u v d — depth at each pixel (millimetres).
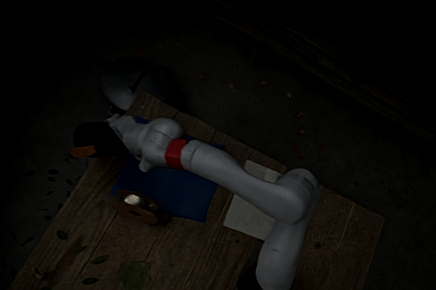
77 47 2419
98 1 2529
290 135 2741
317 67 2634
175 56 2608
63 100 2320
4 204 2102
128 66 2154
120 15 2554
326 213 1661
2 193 2111
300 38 2959
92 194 1390
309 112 2833
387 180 2908
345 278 1619
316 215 1644
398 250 2799
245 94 2705
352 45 3101
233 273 1481
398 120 2745
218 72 2680
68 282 1304
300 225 973
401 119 2755
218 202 1526
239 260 1499
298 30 2655
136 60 2190
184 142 940
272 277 1012
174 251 1432
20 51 2308
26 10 2374
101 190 1403
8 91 2238
